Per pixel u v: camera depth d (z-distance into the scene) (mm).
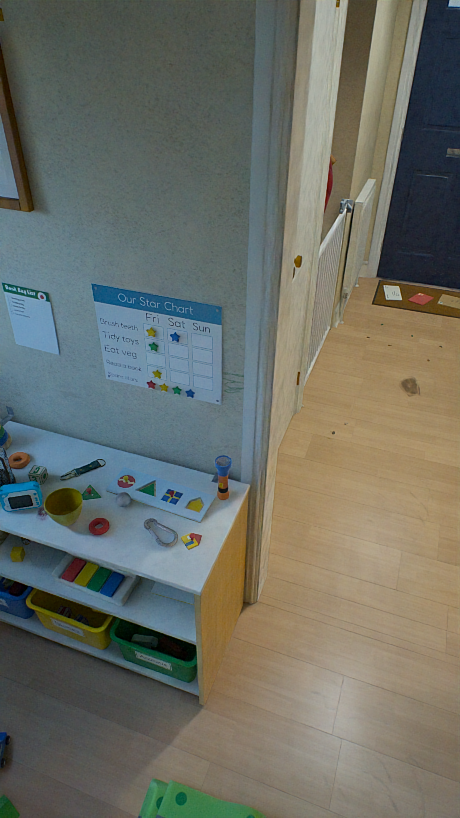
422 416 2889
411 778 1581
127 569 1400
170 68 1067
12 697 1746
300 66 1017
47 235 1394
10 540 1783
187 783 1565
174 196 1217
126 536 1475
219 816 1475
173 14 1011
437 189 3723
